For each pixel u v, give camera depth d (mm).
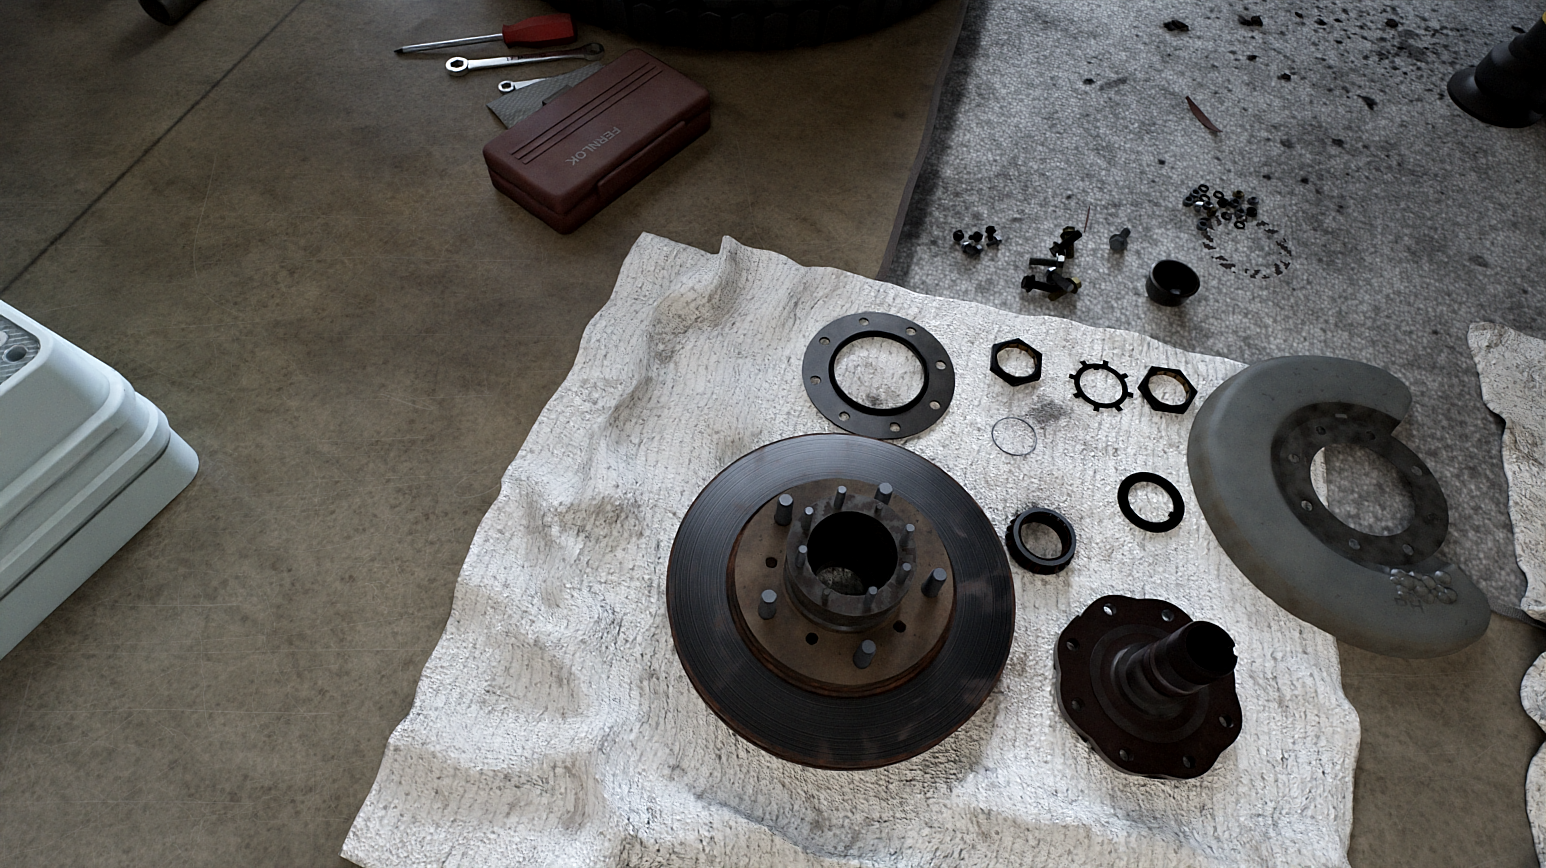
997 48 1193
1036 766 698
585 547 769
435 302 931
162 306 915
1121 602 760
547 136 983
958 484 794
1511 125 1140
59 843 651
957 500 785
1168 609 759
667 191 1030
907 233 1004
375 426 849
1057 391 890
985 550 761
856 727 679
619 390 871
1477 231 1041
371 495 810
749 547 735
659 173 1046
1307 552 779
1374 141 1120
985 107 1126
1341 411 871
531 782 671
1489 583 801
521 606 735
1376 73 1195
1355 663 760
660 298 895
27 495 664
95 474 712
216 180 1013
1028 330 929
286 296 928
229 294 927
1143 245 1009
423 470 826
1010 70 1169
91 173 1011
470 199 1012
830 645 694
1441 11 1278
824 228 1009
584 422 853
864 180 1053
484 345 904
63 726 694
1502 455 871
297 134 1059
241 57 1130
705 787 682
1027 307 953
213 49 1136
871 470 798
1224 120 1131
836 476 794
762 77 1147
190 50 1133
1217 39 1223
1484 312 974
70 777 675
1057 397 886
